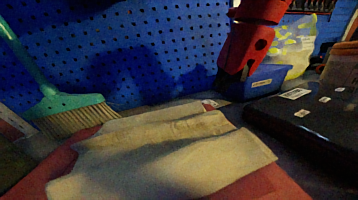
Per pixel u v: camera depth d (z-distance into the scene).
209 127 0.140
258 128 0.187
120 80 0.344
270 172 0.079
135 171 0.073
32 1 0.191
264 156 0.088
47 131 0.261
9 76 0.248
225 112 0.267
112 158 0.122
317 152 0.103
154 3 0.258
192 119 0.145
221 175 0.077
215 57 0.385
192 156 0.085
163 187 0.066
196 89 0.440
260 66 0.310
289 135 0.132
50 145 0.256
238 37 0.159
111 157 0.123
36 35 0.225
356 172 0.073
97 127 0.214
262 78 0.257
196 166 0.078
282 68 0.243
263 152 0.091
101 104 0.280
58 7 0.211
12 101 0.281
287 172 0.110
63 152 0.149
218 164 0.082
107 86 0.342
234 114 0.250
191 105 0.224
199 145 0.097
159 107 0.378
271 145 0.151
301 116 0.137
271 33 0.130
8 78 0.250
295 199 0.057
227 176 0.077
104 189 0.066
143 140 0.138
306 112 0.142
